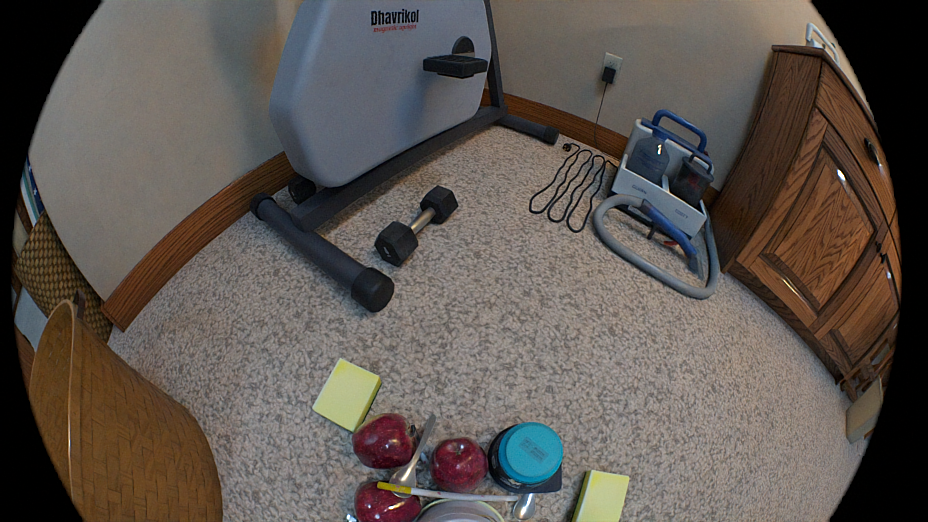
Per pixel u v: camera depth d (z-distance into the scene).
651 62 0.657
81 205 0.170
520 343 0.462
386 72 0.431
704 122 0.662
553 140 0.949
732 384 0.391
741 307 0.532
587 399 0.400
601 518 0.252
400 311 0.489
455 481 0.267
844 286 0.217
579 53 0.801
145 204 0.356
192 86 0.333
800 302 0.399
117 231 0.297
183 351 0.377
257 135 0.569
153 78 0.227
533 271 0.566
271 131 0.600
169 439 0.189
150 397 0.200
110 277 0.300
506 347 0.457
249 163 0.591
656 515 0.256
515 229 0.644
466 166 0.815
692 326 0.492
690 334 0.478
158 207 0.394
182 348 0.381
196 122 0.395
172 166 0.390
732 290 0.572
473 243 0.605
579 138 1.035
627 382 0.416
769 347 0.441
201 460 0.235
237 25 0.329
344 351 0.432
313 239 0.505
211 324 0.427
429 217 0.593
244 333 0.428
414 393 0.399
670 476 0.297
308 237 0.509
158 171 0.358
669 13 0.473
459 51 0.541
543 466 0.279
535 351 0.454
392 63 0.428
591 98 0.902
